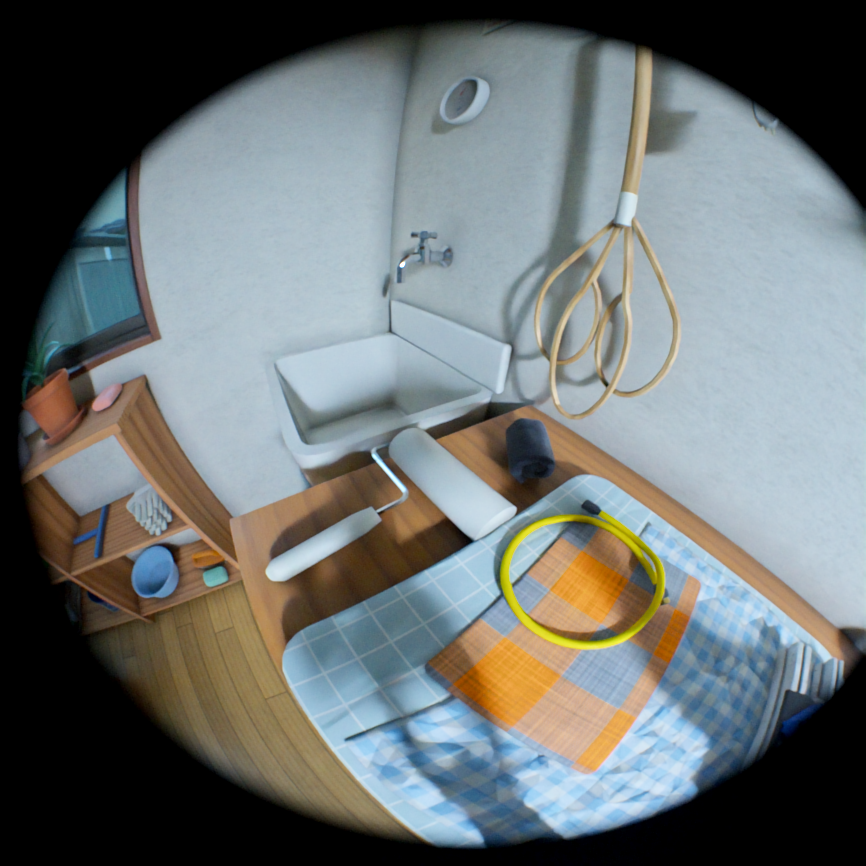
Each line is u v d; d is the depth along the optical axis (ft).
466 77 0.748
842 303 0.386
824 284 0.414
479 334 1.776
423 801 0.214
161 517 1.488
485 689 0.484
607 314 1.015
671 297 0.795
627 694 0.453
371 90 1.007
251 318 1.895
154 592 1.706
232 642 1.862
